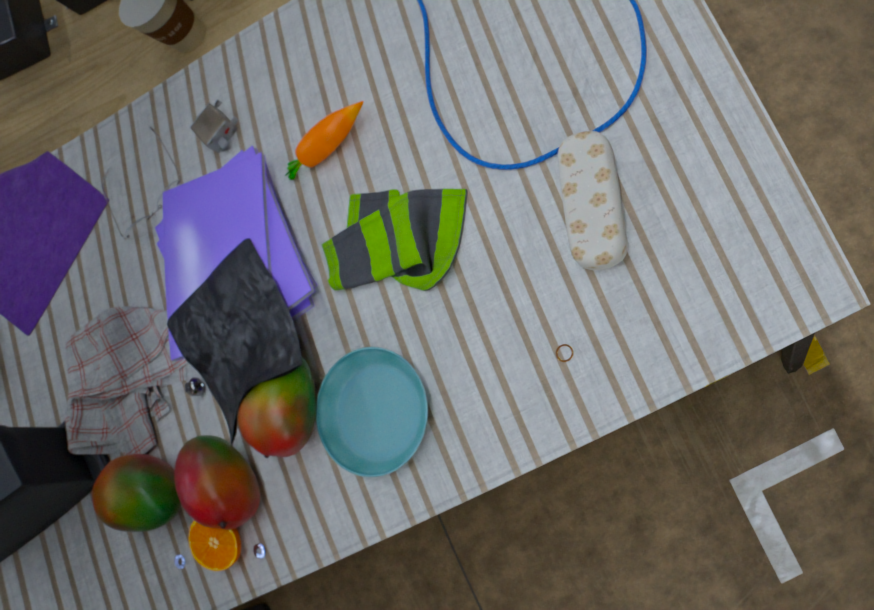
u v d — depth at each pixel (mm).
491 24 898
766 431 1589
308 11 910
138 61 949
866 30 1773
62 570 758
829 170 1702
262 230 799
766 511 1555
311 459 792
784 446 1583
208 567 737
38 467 699
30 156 919
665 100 875
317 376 811
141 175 865
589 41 891
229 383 768
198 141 874
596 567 1533
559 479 1569
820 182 1696
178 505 738
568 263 836
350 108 840
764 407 1599
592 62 885
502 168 853
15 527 721
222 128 850
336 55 894
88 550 763
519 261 837
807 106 1733
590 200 810
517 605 1515
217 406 803
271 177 861
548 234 843
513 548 1539
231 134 871
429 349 817
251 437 717
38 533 763
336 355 816
